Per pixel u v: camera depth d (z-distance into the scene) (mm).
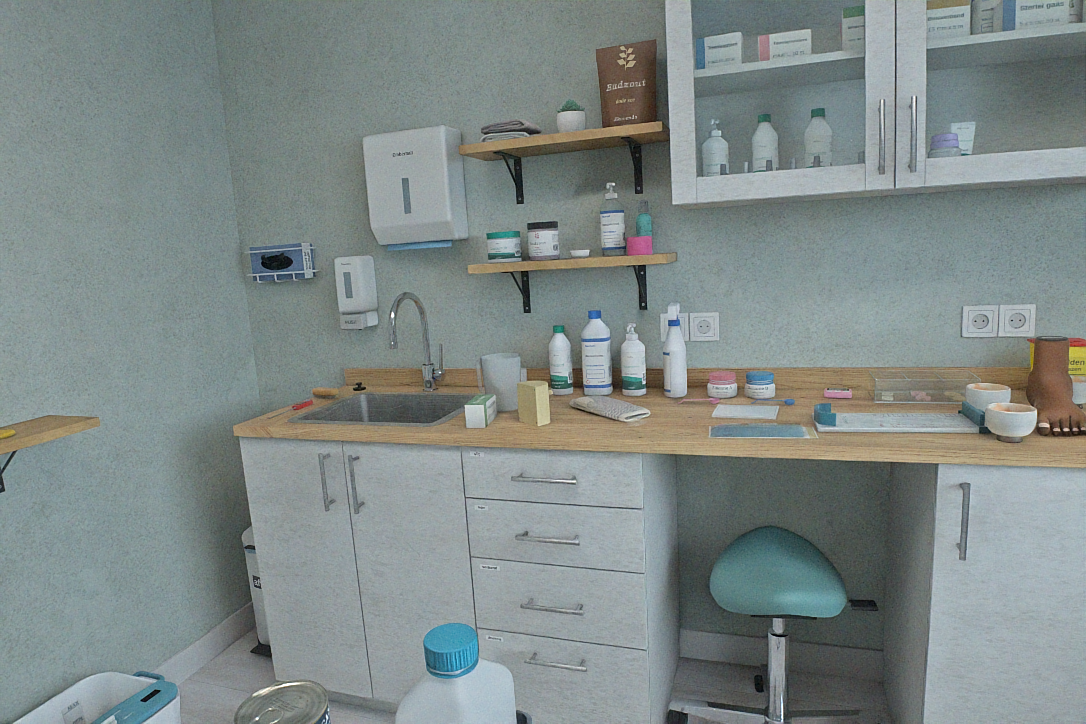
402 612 1834
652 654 1682
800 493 1982
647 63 1819
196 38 2282
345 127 2255
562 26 1965
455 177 2078
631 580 1595
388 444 1750
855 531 1949
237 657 2331
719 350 1986
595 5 1925
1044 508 1282
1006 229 1693
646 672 1626
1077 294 1666
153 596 2118
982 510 1320
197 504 2291
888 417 1521
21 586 1729
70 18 1853
